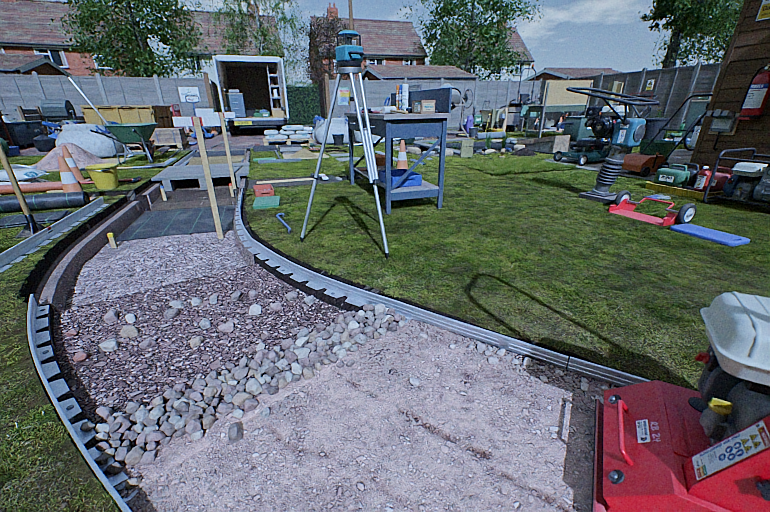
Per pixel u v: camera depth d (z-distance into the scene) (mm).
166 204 4509
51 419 1152
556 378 1370
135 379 1495
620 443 904
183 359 1608
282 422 1203
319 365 1447
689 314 1657
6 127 8265
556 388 1325
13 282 2061
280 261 2369
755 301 767
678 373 1308
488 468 1036
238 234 2995
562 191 3964
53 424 1136
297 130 9091
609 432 1010
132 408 1282
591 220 2974
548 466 1044
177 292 2189
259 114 12572
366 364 1469
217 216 3177
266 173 5274
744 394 807
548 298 1794
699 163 3943
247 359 1518
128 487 1002
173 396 1315
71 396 1341
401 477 1016
